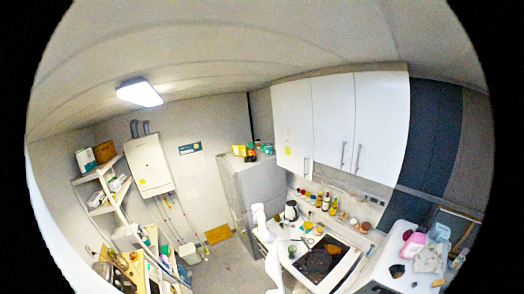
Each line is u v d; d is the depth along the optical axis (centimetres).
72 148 44.6
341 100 64.0
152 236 114.4
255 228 134.1
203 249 182.9
